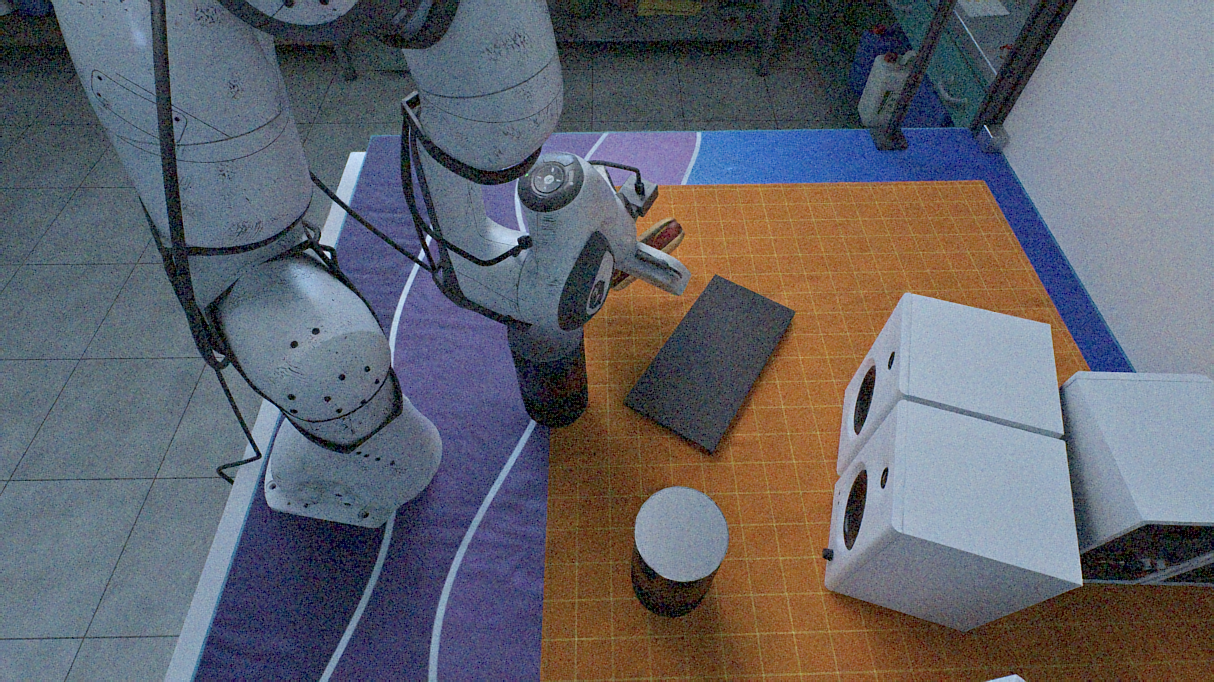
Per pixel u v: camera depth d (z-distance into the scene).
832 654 0.687
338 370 0.481
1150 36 0.874
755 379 0.875
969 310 0.691
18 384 1.876
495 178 0.501
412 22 0.388
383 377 0.530
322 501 0.777
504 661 0.682
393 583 0.730
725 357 0.897
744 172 1.165
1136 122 0.899
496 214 1.095
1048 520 0.552
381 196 1.120
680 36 2.717
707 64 2.919
